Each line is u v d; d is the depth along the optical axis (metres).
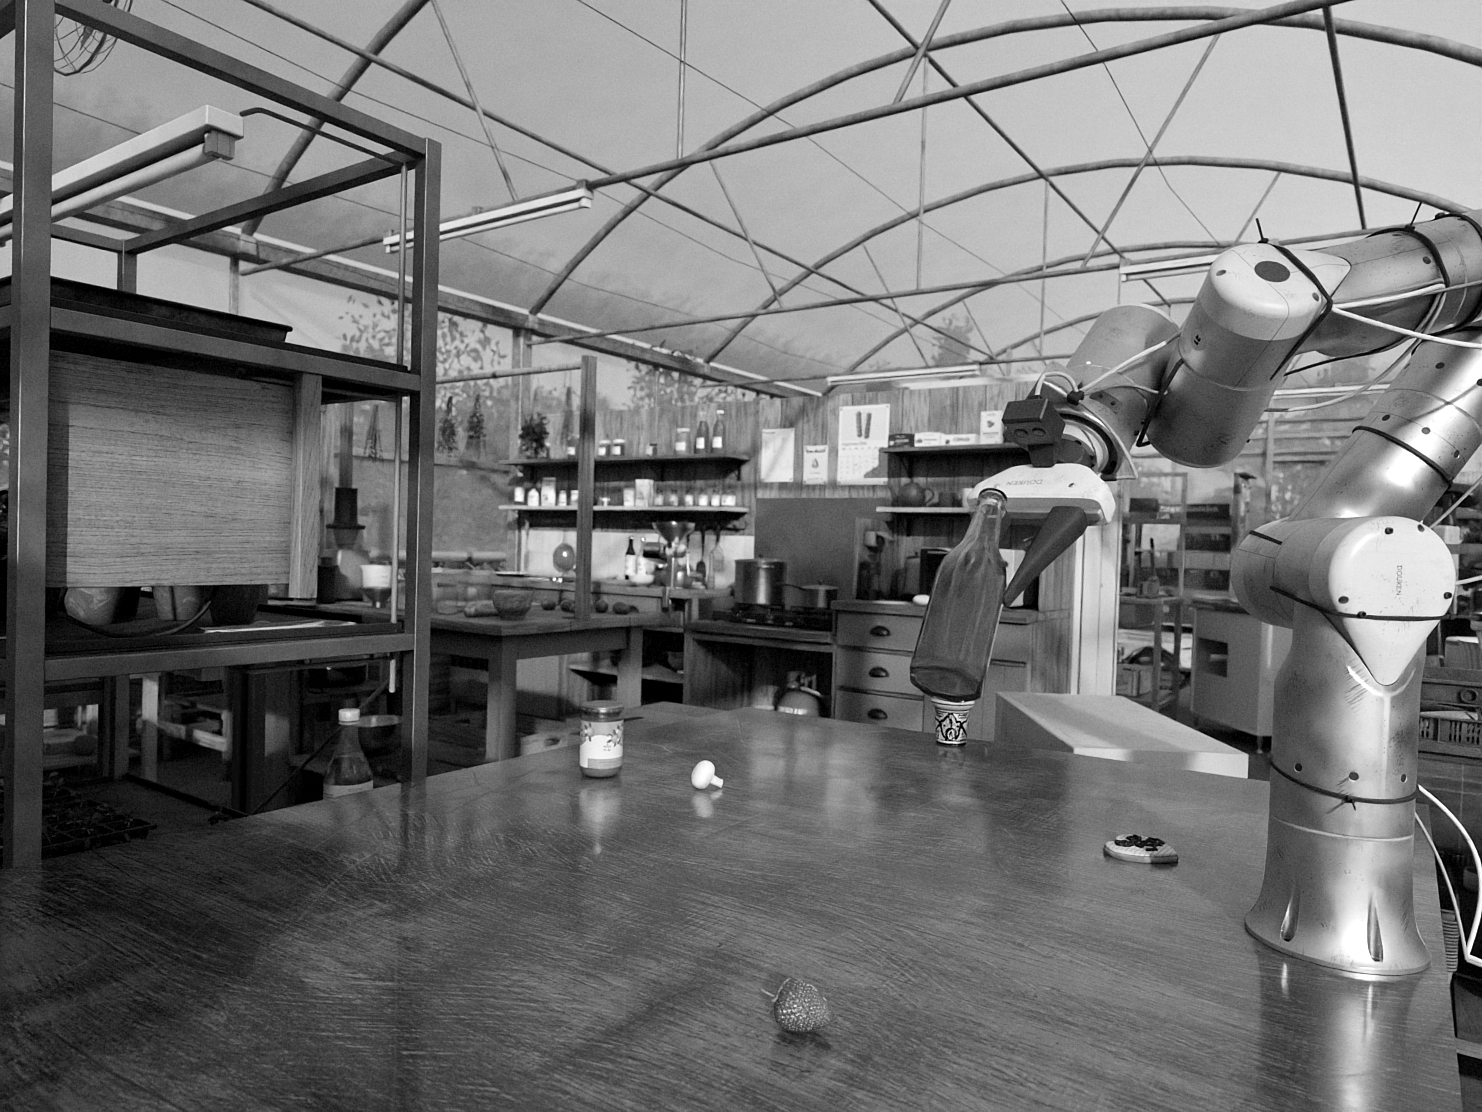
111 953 0.865
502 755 3.129
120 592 1.565
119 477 1.246
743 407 5.630
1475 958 0.915
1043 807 1.455
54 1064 0.685
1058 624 4.421
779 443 5.486
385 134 1.509
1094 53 2.626
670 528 5.099
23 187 1.125
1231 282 0.853
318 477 1.442
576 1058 0.714
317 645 1.447
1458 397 0.984
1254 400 0.918
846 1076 0.701
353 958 0.870
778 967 0.878
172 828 1.870
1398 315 0.885
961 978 0.867
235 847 1.161
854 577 4.764
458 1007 0.786
